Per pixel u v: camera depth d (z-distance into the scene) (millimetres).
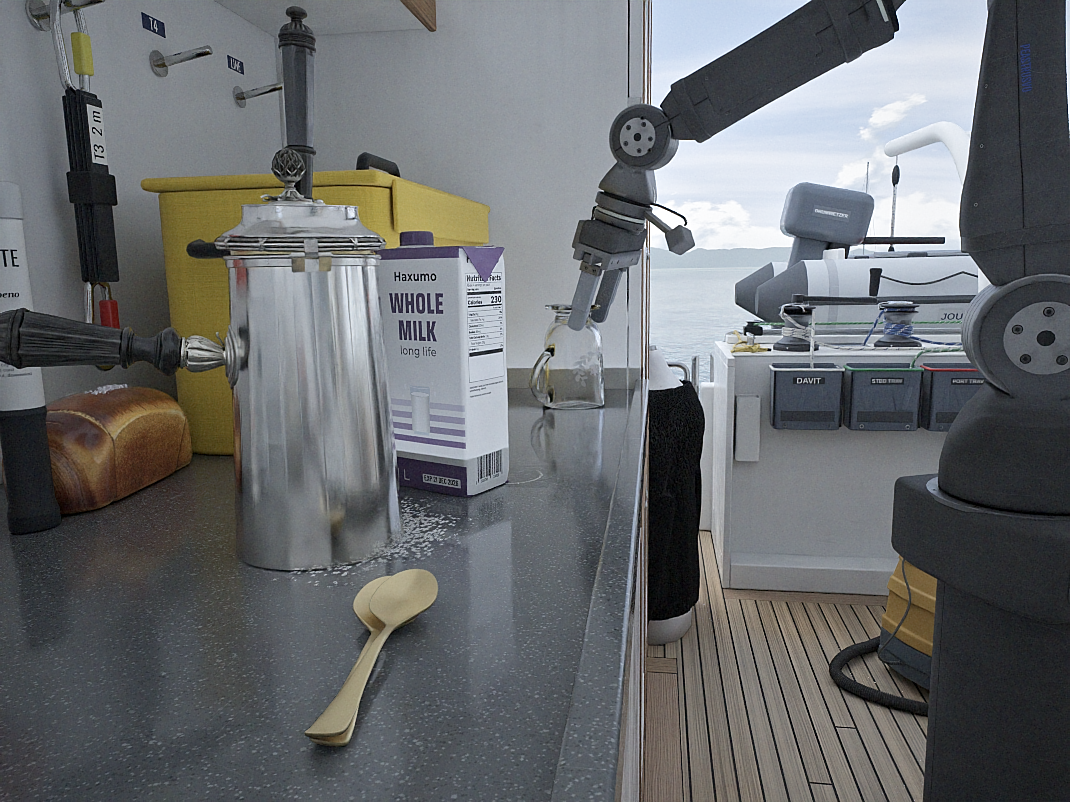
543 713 310
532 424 892
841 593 2645
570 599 416
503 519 552
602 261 910
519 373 1166
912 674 2011
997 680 800
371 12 1029
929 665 1960
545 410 980
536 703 317
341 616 400
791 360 2655
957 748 844
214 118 983
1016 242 749
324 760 283
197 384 752
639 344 1135
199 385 752
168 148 892
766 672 2139
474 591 429
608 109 1085
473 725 302
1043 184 736
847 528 2721
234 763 282
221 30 998
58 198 731
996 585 757
